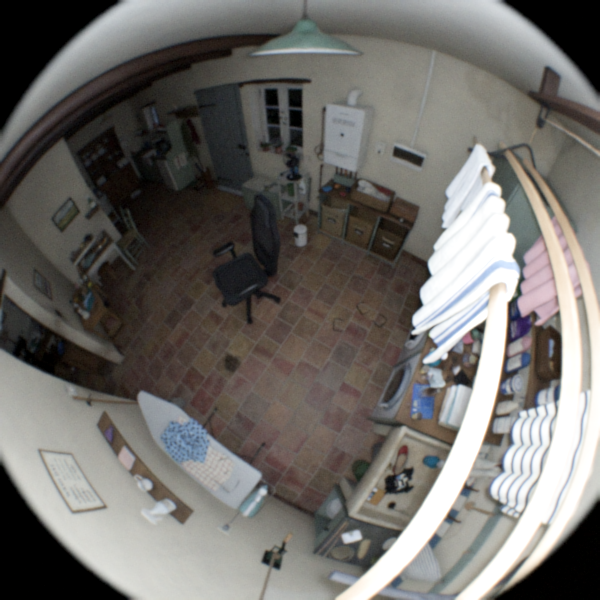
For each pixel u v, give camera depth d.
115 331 2.137
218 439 1.856
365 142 1.906
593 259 0.448
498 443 0.750
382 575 0.067
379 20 0.434
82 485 0.268
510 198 0.904
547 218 0.235
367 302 2.667
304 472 1.728
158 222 3.470
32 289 0.841
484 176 0.390
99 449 0.595
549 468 0.069
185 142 3.173
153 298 2.657
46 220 1.296
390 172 2.160
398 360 2.256
